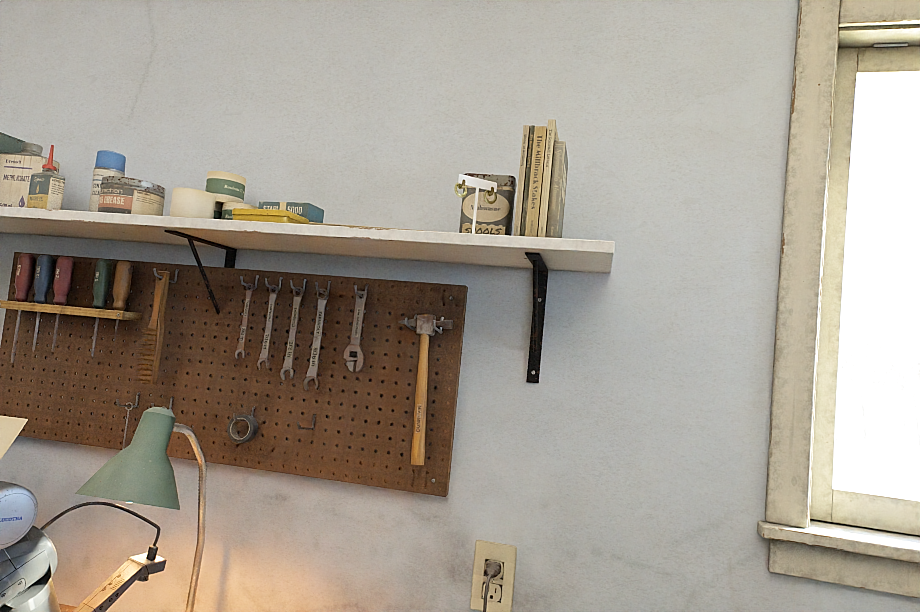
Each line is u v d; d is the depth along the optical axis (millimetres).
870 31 1046
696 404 1049
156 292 1207
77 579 1270
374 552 1145
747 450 1027
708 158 1079
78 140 1361
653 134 1102
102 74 1363
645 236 1090
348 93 1235
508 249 934
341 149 1228
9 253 1374
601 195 1112
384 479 1128
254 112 1276
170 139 1313
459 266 1157
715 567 1022
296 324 1161
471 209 1038
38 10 1412
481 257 1044
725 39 1090
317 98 1249
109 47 1364
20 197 1225
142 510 1253
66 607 1255
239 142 1278
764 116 1065
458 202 1168
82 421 1272
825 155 1025
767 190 1054
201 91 1307
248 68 1288
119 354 1267
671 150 1093
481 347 1135
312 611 1161
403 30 1221
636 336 1079
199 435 1214
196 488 1232
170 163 1308
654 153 1099
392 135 1208
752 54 1078
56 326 1269
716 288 1058
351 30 1245
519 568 1088
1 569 690
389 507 1146
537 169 934
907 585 954
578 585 1065
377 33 1233
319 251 1169
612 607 1050
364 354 1133
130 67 1349
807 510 987
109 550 1261
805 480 991
